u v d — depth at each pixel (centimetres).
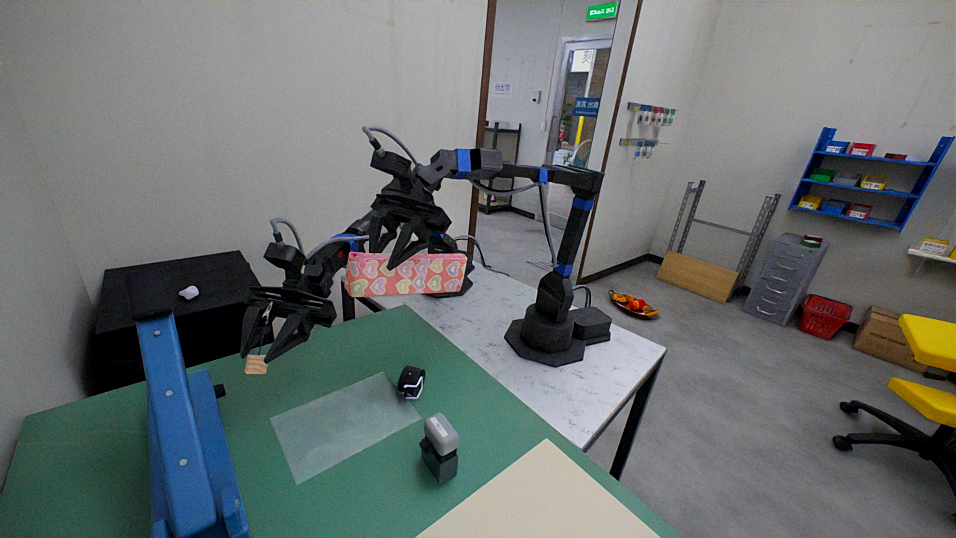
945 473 151.6
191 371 66.7
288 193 139.6
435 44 155.9
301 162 138.7
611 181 287.6
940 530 139.8
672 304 297.9
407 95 156.0
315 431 57.1
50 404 68.3
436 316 103.0
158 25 102.4
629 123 274.6
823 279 285.7
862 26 246.0
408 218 61.8
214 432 49.7
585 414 73.6
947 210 233.9
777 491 149.3
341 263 71.6
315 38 127.4
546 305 91.5
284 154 134.0
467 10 159.7
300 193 142.4
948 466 152.5
